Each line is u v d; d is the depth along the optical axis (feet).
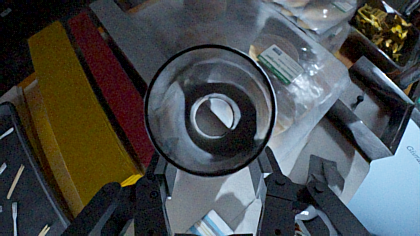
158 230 0.194
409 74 1.116
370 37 1.479
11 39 3.558
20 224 0.950
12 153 1.125
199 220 1.031
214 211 1.042
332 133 1.233
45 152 1.175
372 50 1.426
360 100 1.250
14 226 0.937
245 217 1.036
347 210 0.213
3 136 1.171
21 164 1.098
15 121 1.160
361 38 1.448
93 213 0.227
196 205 1.067
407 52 1.451
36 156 1.096
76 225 0.209
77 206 1.049
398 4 1.733
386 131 1.254
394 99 1.254
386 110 1.302
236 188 1.103
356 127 1.133
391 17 1.659
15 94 1.353
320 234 0.245
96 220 0.218
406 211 2.044
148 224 0.200
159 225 0.200
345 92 1.358
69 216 0.964
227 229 0.999
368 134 1.076
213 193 1.093
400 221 2.232
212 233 0.998
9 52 3.727
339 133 1.233
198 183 1.114
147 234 0.189
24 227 0.945
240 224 1.022
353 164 1.148
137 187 0.273
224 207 1.063
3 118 1.230
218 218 1.022
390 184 2.105
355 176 1.117
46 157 1.162
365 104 1.320
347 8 1.008
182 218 1.038
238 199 1.079
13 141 1.160
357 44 1.521
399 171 1.879
